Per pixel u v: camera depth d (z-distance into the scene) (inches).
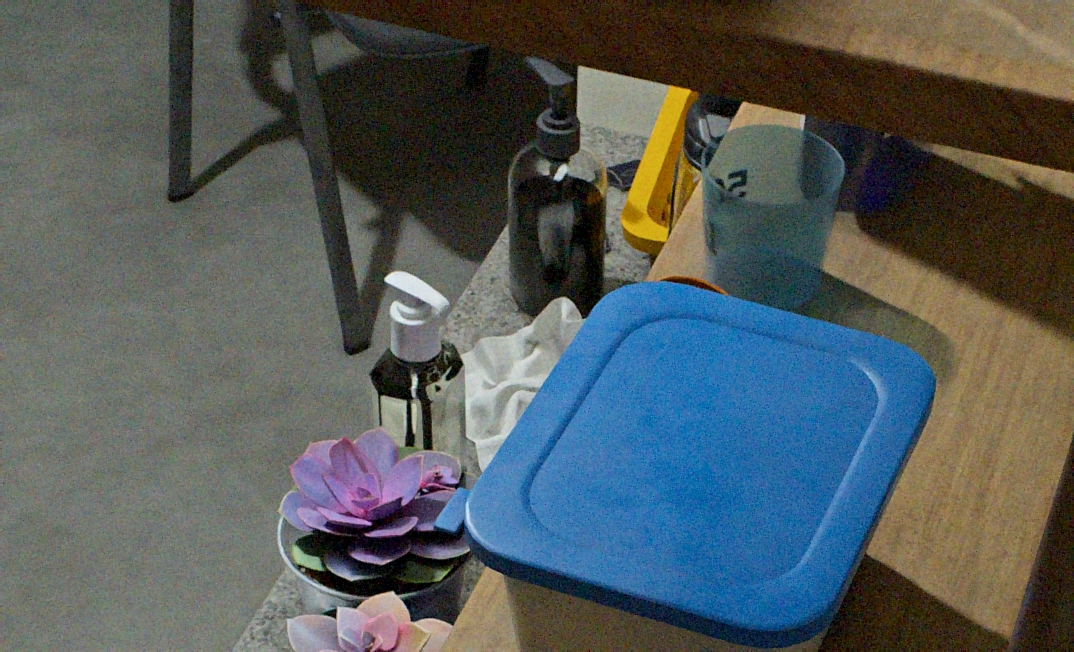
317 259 123.34
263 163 129.16
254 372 116.43
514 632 32.85
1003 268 41.77
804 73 22.15
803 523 31.51
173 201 125.91
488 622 34.61
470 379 63.00
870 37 22.11
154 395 114.66
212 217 125.31
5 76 133.36
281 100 133.65
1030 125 21.84
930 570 36.05
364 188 128.16
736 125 44.45
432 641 51.08
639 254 68.54
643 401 33.11
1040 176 43.91
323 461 54.00
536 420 32.54
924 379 33.76
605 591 30.38
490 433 61.86
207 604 104.76
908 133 22.27
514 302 66.52
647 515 31.42
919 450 38.06
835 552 31.03
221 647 102.94
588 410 32.89
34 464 110.53
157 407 114.05
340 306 116.30
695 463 32.24
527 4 22.51
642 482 31.88
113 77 134.08
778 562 30.94
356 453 54.10
